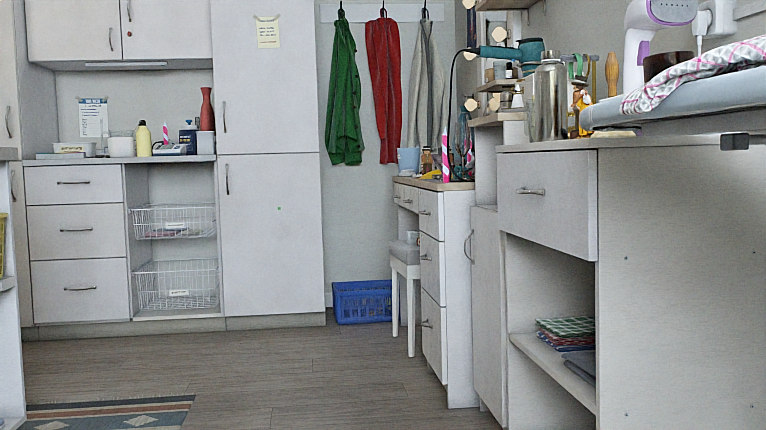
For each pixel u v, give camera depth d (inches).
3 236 78.50
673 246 50.07
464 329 92.81
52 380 111.09
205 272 157.66
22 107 133.29
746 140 32.36
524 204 63.84
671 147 49.52
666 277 50.19
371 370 111.39
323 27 156.68
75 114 152.40
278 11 135.22
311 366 114.53
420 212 98.49
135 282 140.37
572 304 73.98
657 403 50.82
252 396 100.64
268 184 137.41
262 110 136.27
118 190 134.63
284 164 137.44
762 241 50.72
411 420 89.61
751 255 50.72
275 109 136.50
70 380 110.81
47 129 145.78
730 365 51.17
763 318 51.17
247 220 137.51
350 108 152.12
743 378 51.35
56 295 134.89
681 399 50.98
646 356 50.47
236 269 137.98
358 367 113.21
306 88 136.81
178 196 155.86
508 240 72.78
